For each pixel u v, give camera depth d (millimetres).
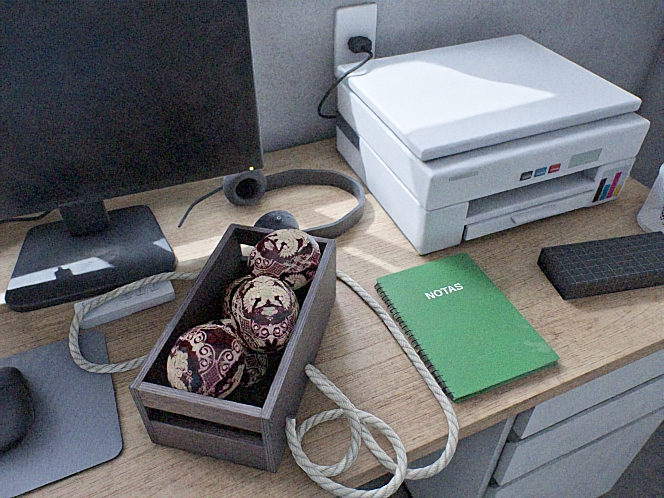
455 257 792
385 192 865
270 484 554
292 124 1033
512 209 818
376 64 923
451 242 812
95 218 815
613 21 1216
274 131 1026
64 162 696
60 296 733
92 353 674
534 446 814
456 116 785
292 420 552
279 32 912
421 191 749
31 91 629
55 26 596
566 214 887
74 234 820
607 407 844
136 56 644
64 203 732
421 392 635
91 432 594
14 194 700
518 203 818
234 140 760
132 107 681
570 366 663
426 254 815
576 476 1032
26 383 641
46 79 627
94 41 619
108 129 688
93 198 742
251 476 560
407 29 1010
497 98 827
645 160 1445
